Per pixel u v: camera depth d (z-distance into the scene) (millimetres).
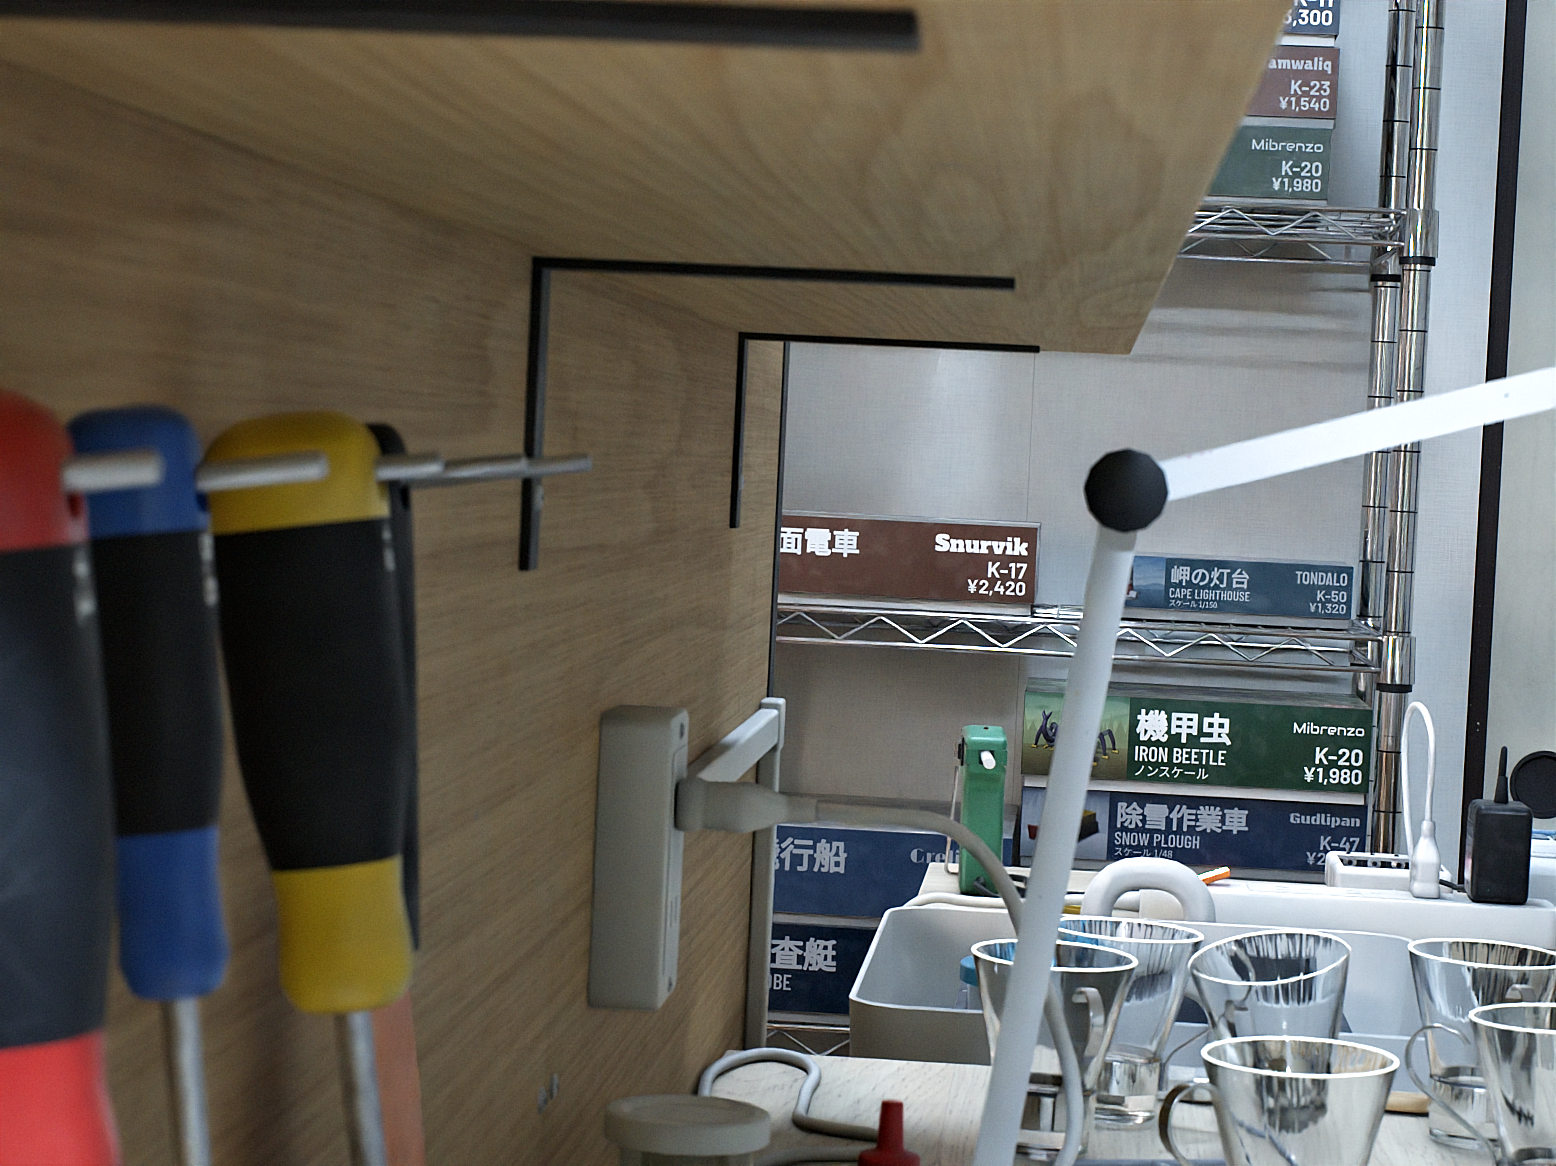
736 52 431
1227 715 3072
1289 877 3084
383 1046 673
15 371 500
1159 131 507
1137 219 696
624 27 384
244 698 578
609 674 1164
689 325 1345
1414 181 2984
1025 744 3088
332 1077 747
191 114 557
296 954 581
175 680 490
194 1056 499
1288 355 3327
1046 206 672
